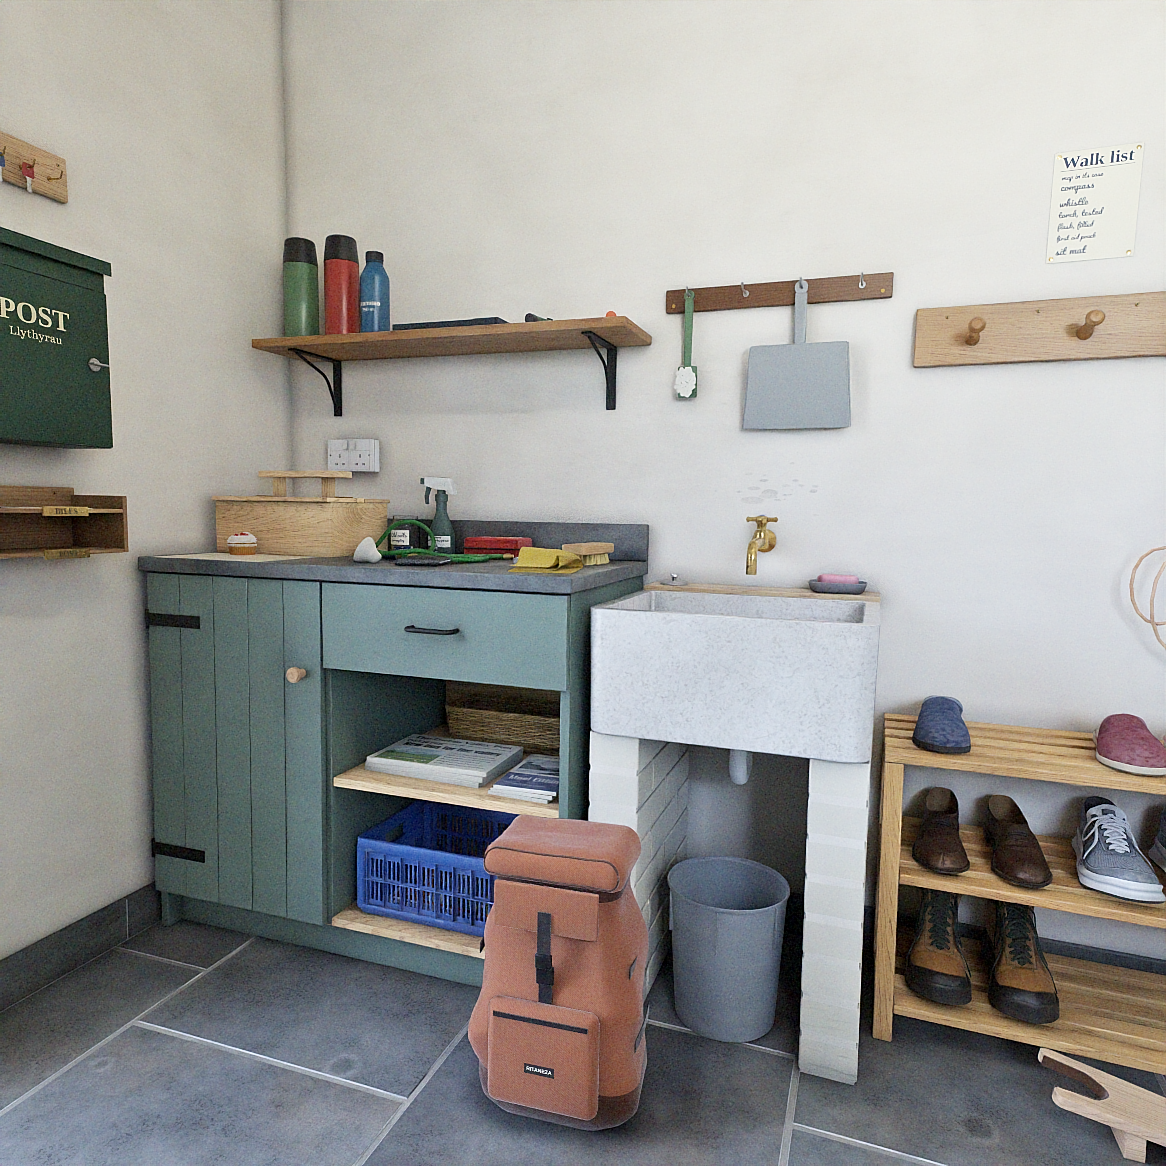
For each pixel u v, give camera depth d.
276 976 1.769
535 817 1.462
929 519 1.803
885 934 1.573
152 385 1.912
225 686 1.826
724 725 1.471
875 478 1.834
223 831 1.862
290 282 2.136
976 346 1.726
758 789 1.982
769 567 1.929
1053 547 1.727
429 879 1.926
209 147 2.041
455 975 1.752
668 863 1.853
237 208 2.133
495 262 2.102
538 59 2.019
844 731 1.401
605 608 1.542
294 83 2.259
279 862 1.814
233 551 1.946
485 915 1.720
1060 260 1.680
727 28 1.864
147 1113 1.380
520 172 2.059
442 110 2.117
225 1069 1.484
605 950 1.308
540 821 1.448
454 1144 1.317
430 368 2.190
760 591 1.833
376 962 1.820
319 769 1.757
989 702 1.793
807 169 1.830
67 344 1.585
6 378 1.481
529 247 2.067
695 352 1.947
